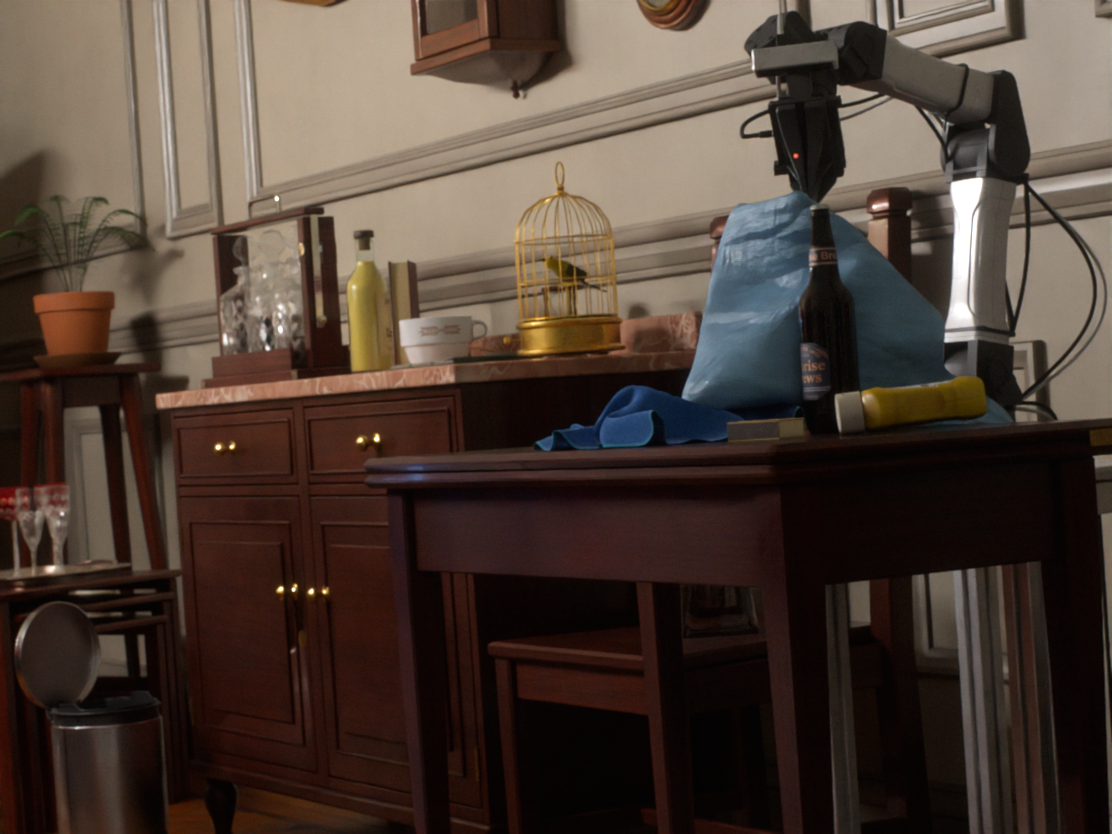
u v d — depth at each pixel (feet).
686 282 13.601
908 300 8.909
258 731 14.931
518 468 8.999
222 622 15.246
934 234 11.733
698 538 8.195
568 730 12.783
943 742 11.958
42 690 15.710
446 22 15.181
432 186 16.016
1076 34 10.885
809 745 7.758
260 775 14.908
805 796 7.749
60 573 17.273
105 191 20.950
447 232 15.881
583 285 13.925
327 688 14.070
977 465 8.038
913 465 7.888
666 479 8.145
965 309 9.880
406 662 9.978
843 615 10.082
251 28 18.226
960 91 9.828
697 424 8.879
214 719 15.499
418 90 16.100
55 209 22.015
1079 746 8.310
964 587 10.643
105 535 21.434
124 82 20.440
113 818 15.229
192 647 15.733
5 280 23.284
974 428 8.095
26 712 16.720
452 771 12.836
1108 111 10.745
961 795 11.802
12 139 22.885
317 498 14.031
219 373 15.651
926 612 11.980
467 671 12.643
